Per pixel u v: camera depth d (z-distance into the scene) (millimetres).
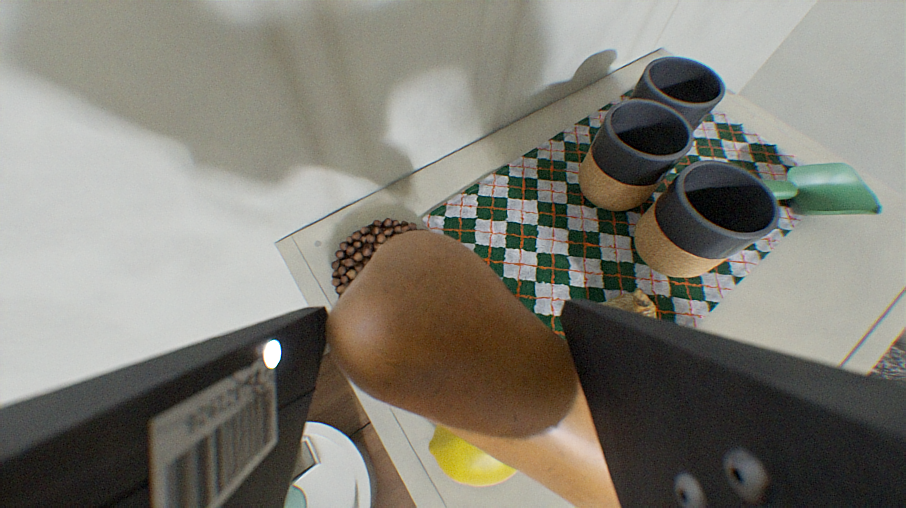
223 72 217
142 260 283
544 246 353
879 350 315
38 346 286
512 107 423
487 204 376
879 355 313
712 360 52
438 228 361
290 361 88
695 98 378
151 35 185
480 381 97
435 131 374
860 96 833
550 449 103
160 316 341
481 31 310
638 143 365
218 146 250
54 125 189
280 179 303
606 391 87
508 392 99
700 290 334
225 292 370
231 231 314
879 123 830
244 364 68
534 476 113
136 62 190
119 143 213
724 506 51
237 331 80
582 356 102
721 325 321
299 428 93
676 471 61
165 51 193
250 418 69
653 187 336
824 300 335
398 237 107
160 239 278
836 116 884
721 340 63
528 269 340
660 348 65
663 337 65
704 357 54
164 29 186
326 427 490
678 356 60
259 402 73
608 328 85
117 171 224
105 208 236
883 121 823
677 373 60
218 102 228
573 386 105
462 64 326
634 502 76
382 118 318
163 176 243
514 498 255
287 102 255
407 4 253
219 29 200
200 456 55
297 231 365
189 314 363
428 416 105
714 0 520
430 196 385
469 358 94
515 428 101
